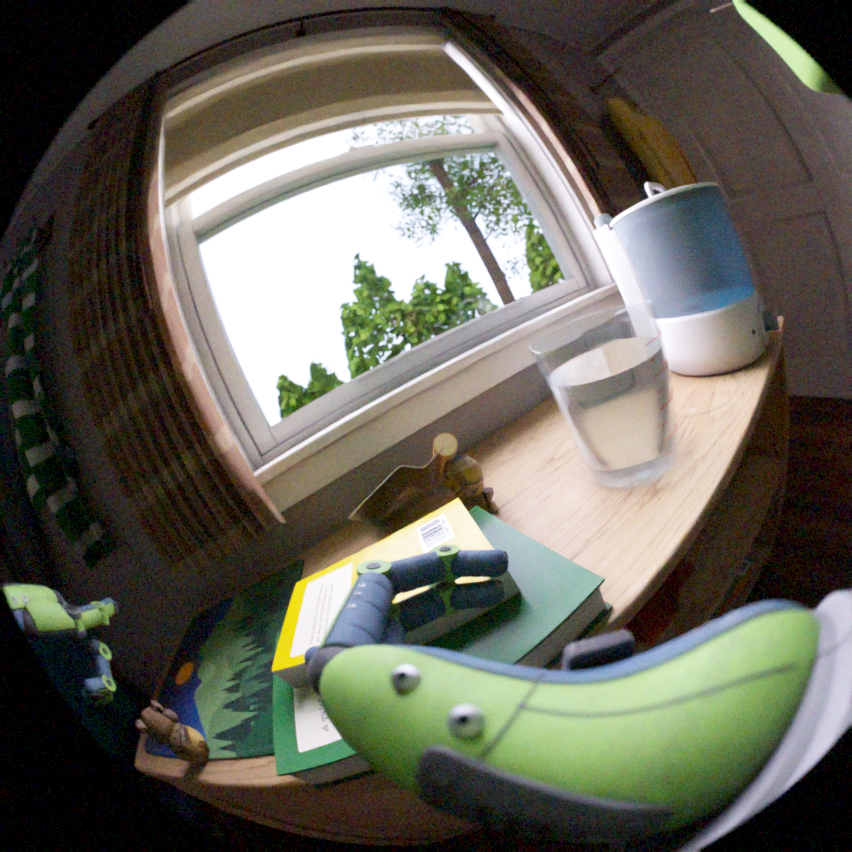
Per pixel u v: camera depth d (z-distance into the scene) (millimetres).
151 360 252
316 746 79
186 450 278
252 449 439
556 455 362
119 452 228
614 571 172
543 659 127
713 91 432
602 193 521
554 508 271
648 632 327
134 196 161
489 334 599
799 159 330
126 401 236
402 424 475
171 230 323
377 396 522
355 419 428
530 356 560
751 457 491
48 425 140
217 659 194
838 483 455
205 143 286
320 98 370
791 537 498
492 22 387
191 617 303
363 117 420
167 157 248
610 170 533
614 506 231
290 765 63
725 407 254
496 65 433
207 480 298
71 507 191
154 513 258
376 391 521
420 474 330
